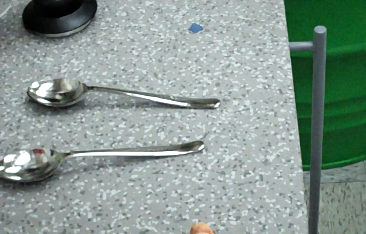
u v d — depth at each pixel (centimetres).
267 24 65.9
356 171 175.0
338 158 175.3
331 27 151.7
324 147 172.5
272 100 59.3
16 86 62.8
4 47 66.6
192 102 59.4
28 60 65.0
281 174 54.0
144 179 54.7
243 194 53.1
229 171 54.6
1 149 57.9
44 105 60.9
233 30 65.6
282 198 52.5
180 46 64.7
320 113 85.2
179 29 66.3
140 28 66.8
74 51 65.4
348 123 168.8
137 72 62.8
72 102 60.2
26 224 52.7
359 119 169.0
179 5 68.7
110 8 69.2
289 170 54.2
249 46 64.0
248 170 54.5
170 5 68.8
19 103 61.3
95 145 57.4
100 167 55.9
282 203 52.2
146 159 56.1
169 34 65.9
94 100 60.9
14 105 61.2
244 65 62.4
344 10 149.4
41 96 61.1
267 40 64.4
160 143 57.1
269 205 52.2
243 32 65.3
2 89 62.7
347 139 172.0
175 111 59.3
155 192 53.8
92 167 55.9
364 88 163.6
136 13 68.4
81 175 55.4
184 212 52.4
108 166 55.9
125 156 56.4
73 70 63.6
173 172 55.0
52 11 67.0
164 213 52.4
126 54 64.5
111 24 67.6
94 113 59.8
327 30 152.1
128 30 66.8
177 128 58.0
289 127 57.2
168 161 55.7
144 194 53.8
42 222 52.7
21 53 65.8
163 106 59.8
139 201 53.4
